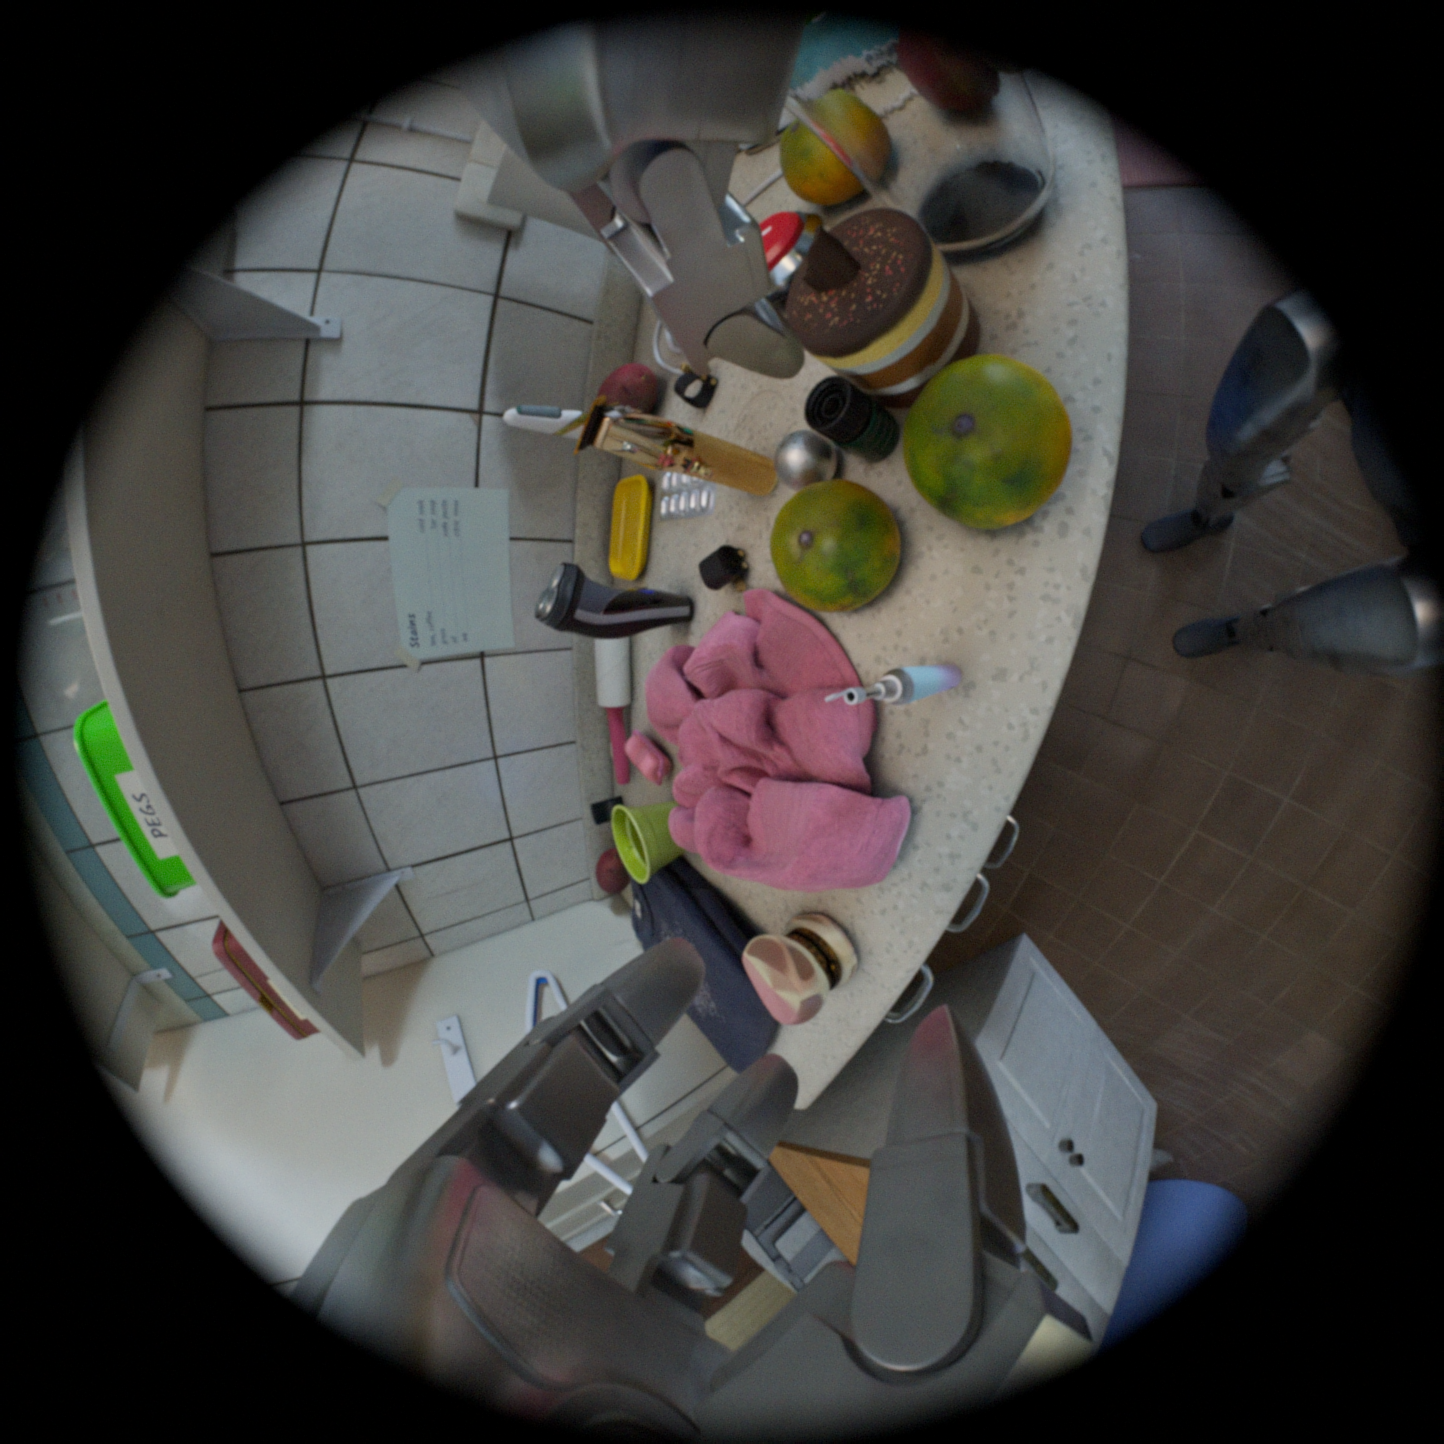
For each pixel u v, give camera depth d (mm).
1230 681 463
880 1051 870
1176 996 545
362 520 299
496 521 400
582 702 562
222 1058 219
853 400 158
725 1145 82
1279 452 148
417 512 336
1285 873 373
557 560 473
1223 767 489
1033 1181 386
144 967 175
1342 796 279
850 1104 694
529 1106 54
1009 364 100
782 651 282
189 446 129
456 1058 388
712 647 296
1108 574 627
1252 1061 350
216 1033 241
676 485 364
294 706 309
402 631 374
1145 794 630
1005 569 167
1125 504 558
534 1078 60
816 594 204
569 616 288
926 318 115
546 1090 59
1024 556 158
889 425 180
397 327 228
